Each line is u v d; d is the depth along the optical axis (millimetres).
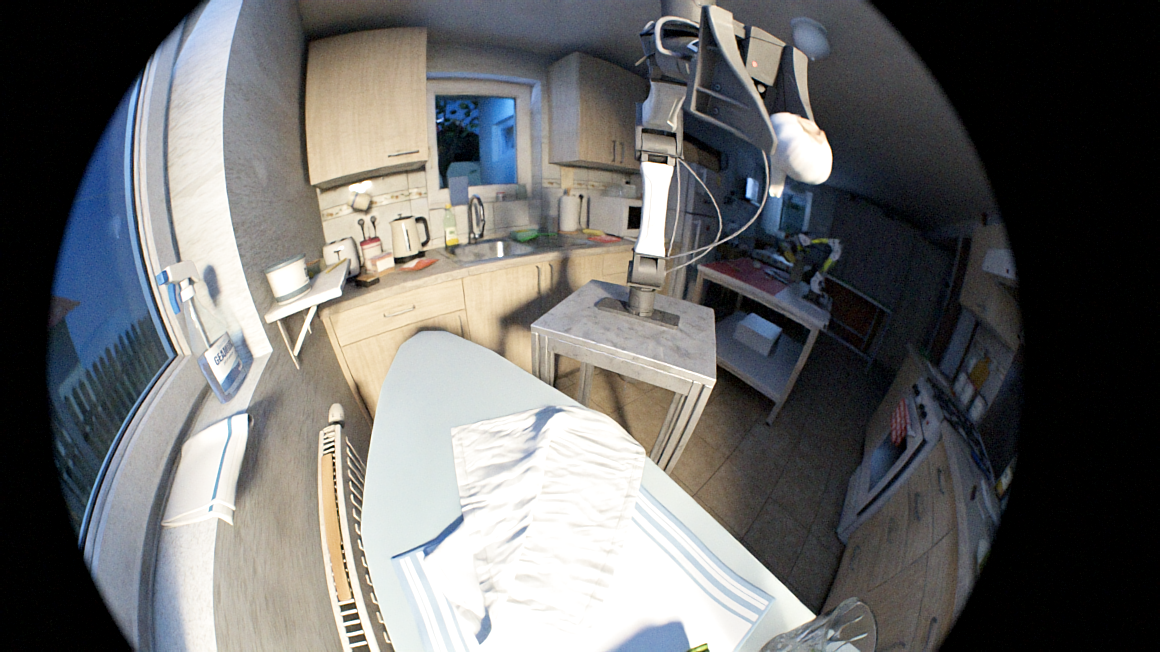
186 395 209
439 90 1051
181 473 148
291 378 484
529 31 782
